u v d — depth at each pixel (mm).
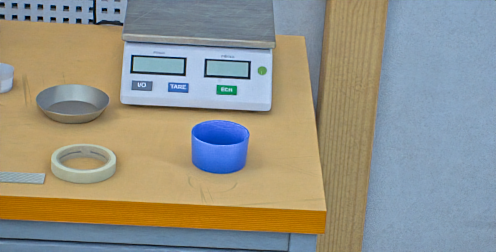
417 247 3079
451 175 3007
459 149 2981
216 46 2449
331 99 2823
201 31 2455
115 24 2697
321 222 2132
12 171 2171
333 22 2754
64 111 2364
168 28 2458
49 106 2377
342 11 2745
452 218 3050
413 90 2922
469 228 3061
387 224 3053
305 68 2597
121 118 2361
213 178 2193
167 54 2420
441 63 2898
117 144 2275
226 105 2390
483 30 2870
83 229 2147
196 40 2431
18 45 2607
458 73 2908
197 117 2383
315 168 2245
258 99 2391
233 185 2177
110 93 2446
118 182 2162
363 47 2777
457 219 3051
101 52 2602
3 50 2582
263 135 2338
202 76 2405
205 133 2260
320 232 2140
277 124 2379
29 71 2506
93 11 2756
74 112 2363
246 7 2571
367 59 2788
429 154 2985
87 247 2155
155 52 2420
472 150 2983
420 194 3024
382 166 2994
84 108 2379
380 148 2977
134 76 2397
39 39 2638
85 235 2151
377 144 2973
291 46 2686
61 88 2403
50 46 2612
